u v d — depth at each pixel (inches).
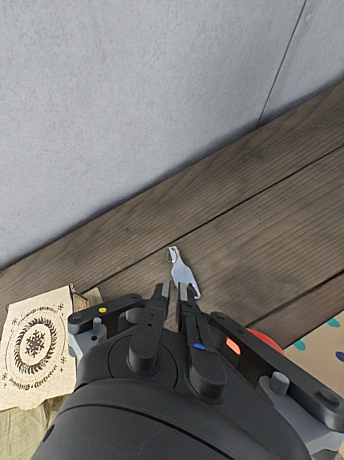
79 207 16.42
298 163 12.15
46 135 11.20
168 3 9.24
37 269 13.75
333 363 6.53
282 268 8.83
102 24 8.80
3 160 11.19
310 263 8.59
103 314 4.14
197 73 12.32
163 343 3.36
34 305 9.40
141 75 11.02
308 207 10.19
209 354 2.77
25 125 10.39
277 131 14.59
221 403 2.35
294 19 12.45
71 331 3.81
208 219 11.74
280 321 7.69
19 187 12.81
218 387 2.31
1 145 10.59
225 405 2.33
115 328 4.48
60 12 8.00
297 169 11.91
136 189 17.82
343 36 15.13
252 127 18.41
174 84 12.21
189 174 14.78
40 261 14.15
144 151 15.04
